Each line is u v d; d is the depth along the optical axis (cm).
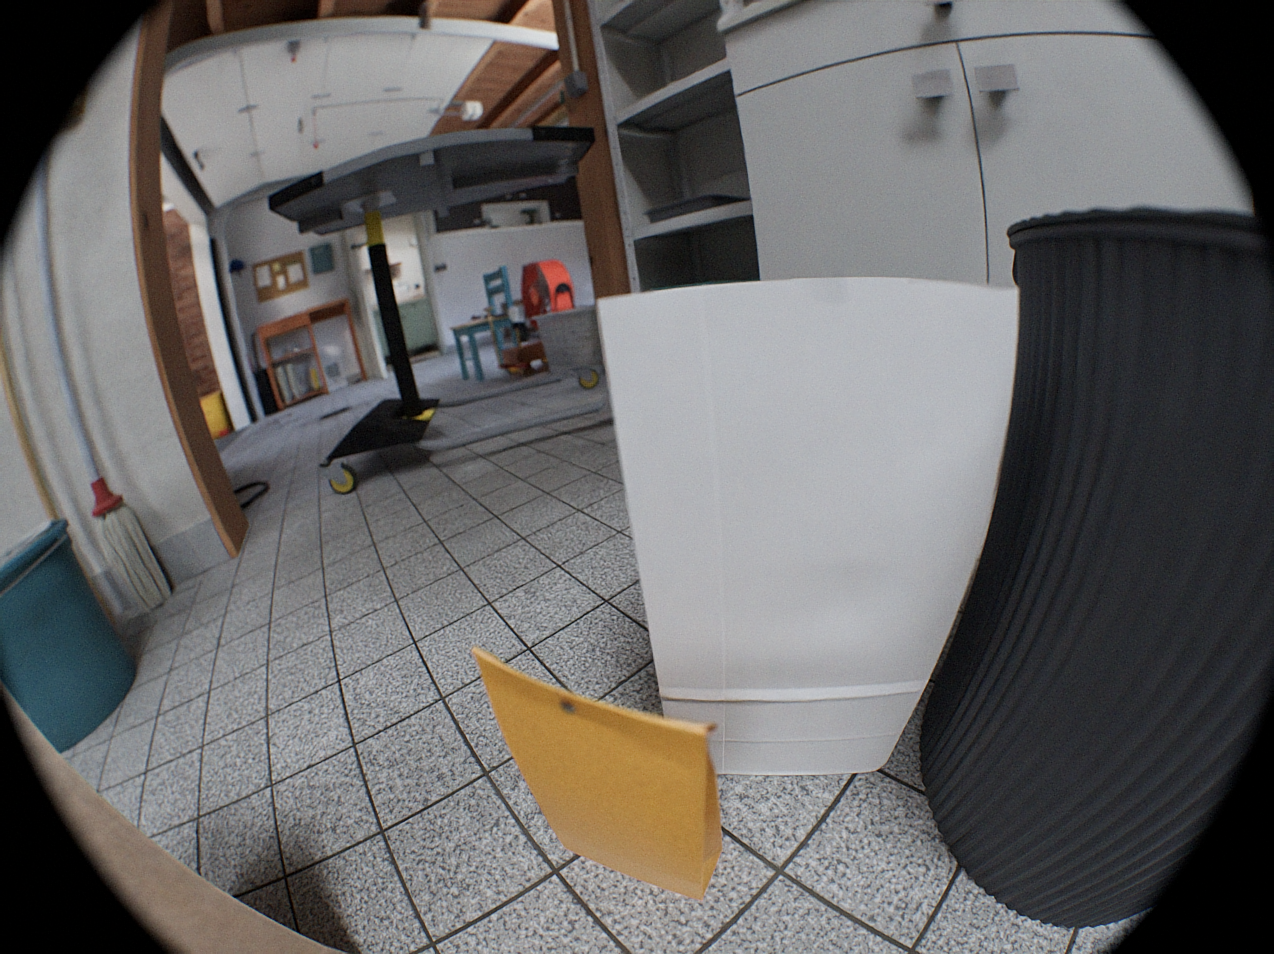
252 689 34.4
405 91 207.8
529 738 16.4
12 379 22.3
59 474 34.2
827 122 49.2
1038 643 12.5
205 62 79.1
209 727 27.9
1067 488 11.4
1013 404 16.9
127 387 44.2
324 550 65.1
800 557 16.9
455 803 25.1
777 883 17.9
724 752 25.0
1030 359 14.0
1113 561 8.8
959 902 12.6
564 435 104.8
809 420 14.3
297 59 122.3
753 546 17.1
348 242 337.7
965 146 36.6
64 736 15.8
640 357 15.0
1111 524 8.9
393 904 16.6
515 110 330.5
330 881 17.1
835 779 23.8
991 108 31.0
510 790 26.4
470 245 453.8
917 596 16.7
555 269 350.5
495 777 27.5
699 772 12.3
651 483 17.1
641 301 14.1
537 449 98.4
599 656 39.3
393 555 61.4
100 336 37.4
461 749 30.0
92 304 34.3
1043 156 29.3
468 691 36.1
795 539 16.5
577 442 98.6
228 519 67.9
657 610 20.1
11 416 21.7
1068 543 11.2
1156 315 6.0
